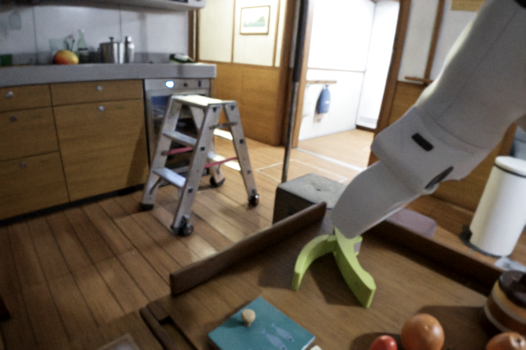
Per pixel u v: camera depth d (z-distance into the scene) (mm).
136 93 1952
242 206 2149
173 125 1932
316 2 3309
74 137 1767
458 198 2390
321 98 3903
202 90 2306
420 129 265
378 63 4407
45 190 1742
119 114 1921
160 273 1444
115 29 2114
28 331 1042
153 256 1560
